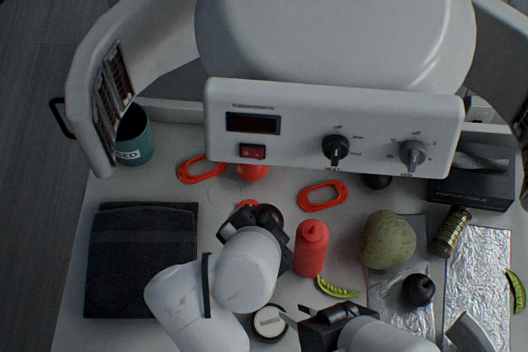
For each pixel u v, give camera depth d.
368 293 1.316
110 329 1.285
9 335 2.079
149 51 1.254
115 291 1.276
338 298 1.312
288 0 0.909
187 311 0.813
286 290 1.318
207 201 1.392
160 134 1.454
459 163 1.353
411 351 0.846
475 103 2.004
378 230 1.266
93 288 1.280
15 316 2.103
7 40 2.518
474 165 1.356
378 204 1.392
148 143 1.380
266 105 0.820
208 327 0.817
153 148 1.427
